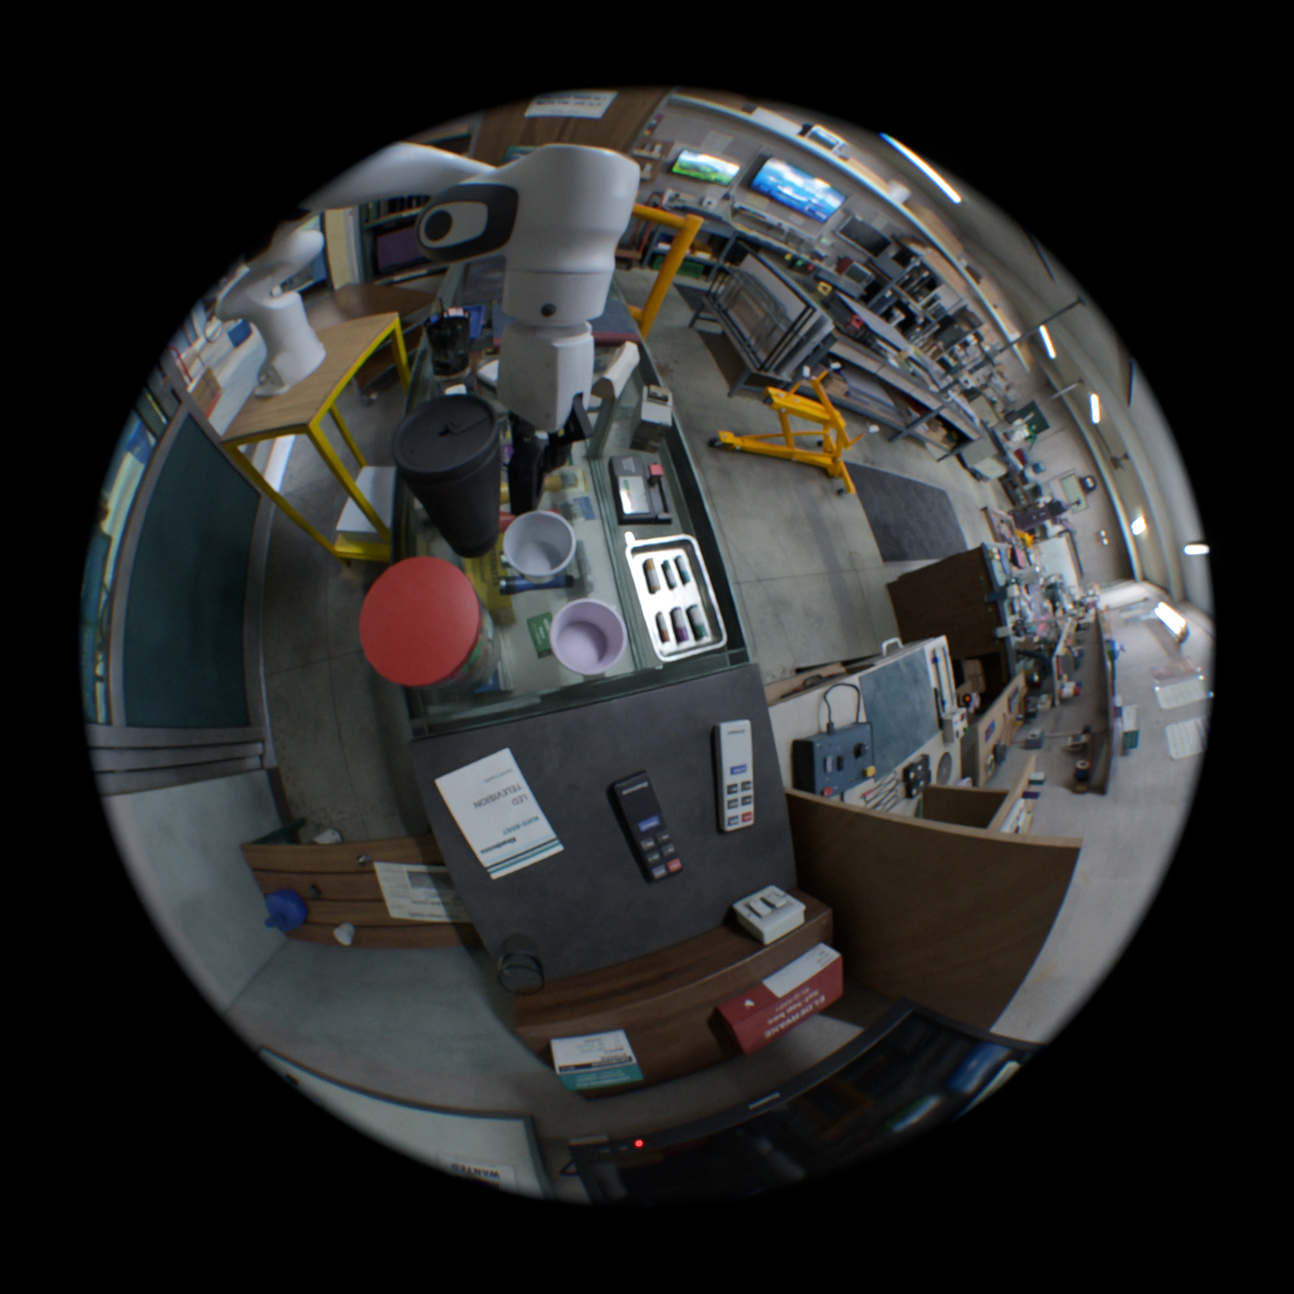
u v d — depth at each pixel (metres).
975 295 1.409
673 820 0.446
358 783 1.015
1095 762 0.434
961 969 0.192
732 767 0.455
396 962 0.575
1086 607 2.118
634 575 0.460
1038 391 2.794
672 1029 0.290
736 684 0.504
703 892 0.439
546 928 0.369
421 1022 0.357
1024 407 3.521
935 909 0.274
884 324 1.691
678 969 0.351
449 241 0.098
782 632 1.659
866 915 0.400
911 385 1.613
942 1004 0.188
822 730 0.685
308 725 0.974
